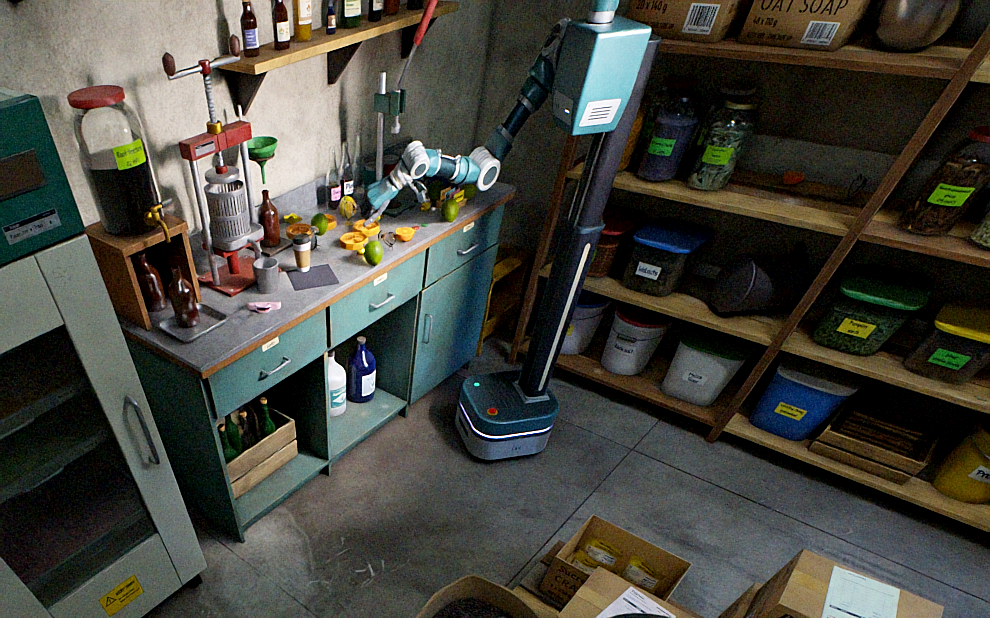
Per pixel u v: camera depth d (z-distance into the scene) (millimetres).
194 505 2439
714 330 2422
